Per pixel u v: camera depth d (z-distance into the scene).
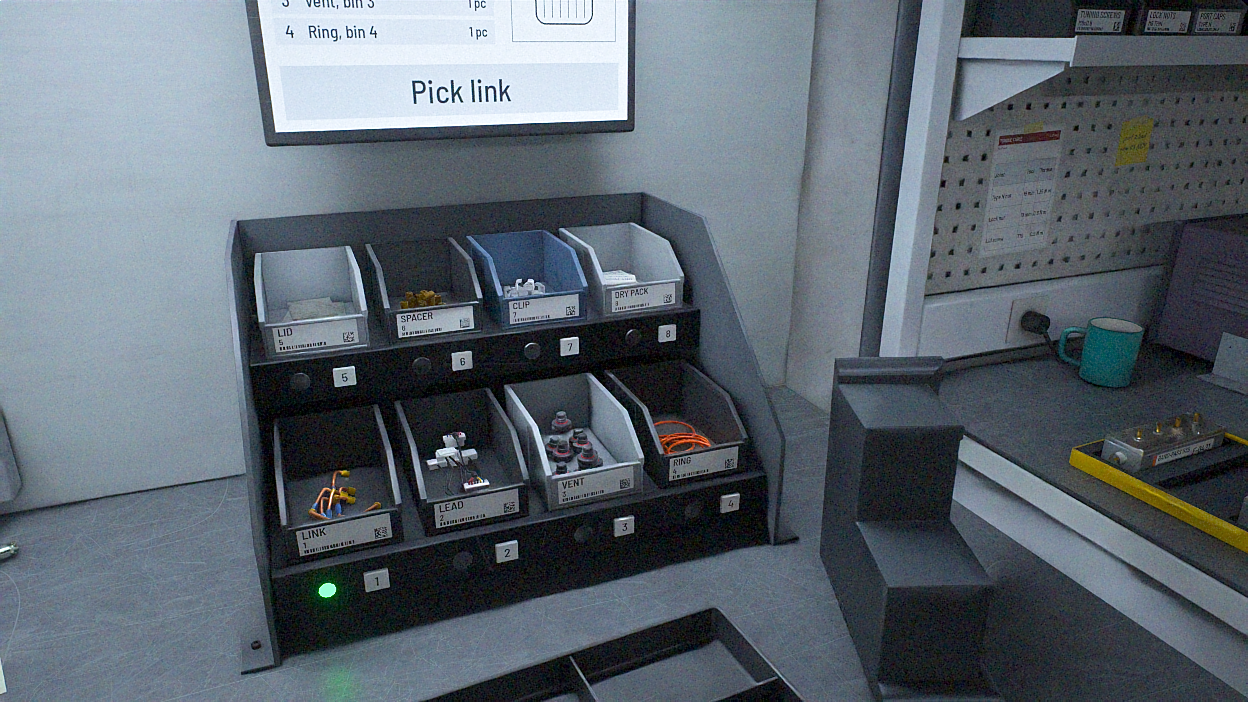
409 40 0.893
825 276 1.346
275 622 0.742
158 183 0.927
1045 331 1.396
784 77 1.171
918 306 1.337
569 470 0.902
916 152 1.254
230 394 1.032
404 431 0.855
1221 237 1.354
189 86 0.908
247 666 0.741
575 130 0.994
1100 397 1.306
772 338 1.313
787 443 1.156
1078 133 1.385
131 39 0.874
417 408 0.934
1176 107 1.450
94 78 0.874
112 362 0.970
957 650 0.694
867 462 0.740
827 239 1.324
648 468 0.917
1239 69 1.477
